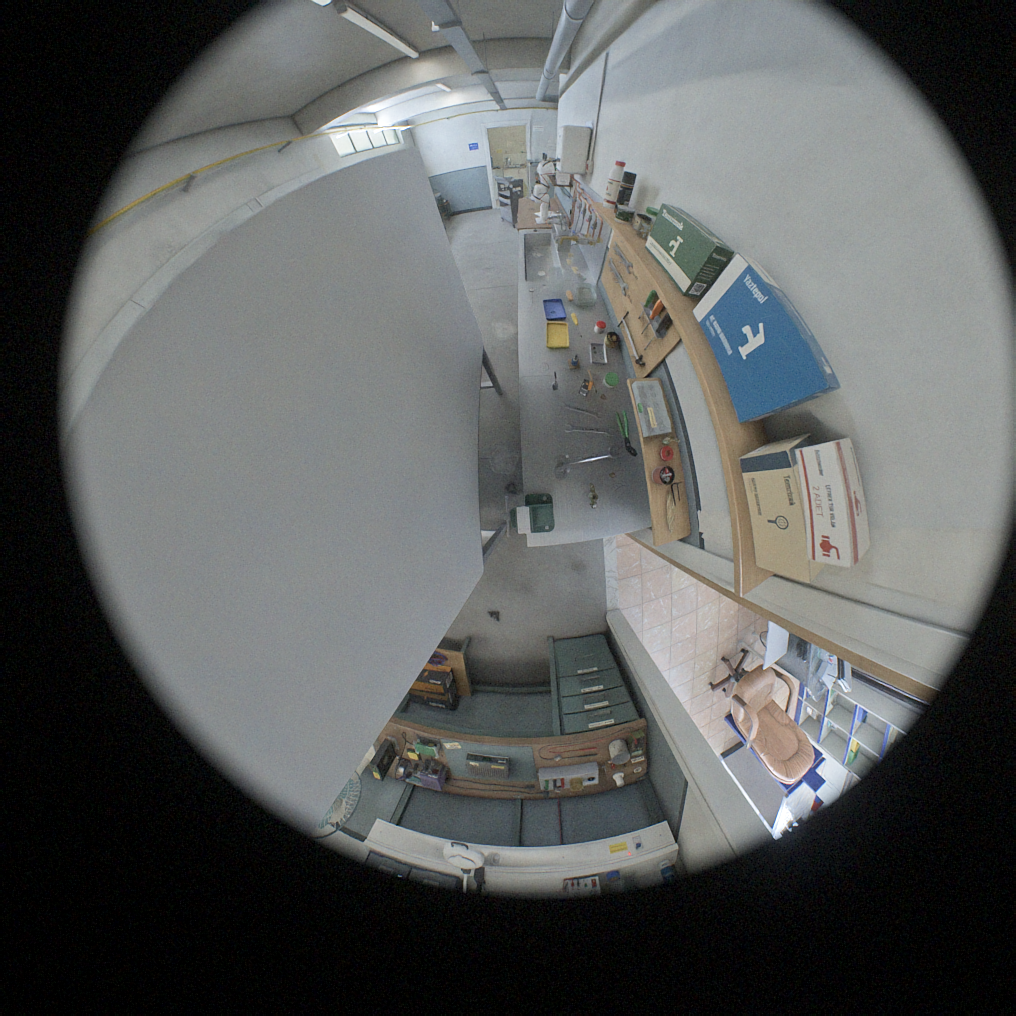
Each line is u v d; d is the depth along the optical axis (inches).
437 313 21.93
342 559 6.23
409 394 16.31
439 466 21.01
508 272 105.47
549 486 31.33
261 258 2.79
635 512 29.51
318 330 6.59
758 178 5.74
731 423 11.07
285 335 4.72
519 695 28.96
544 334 42.66
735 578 7.36
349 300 8.52
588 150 31.32
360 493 9.05
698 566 16.13
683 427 22.73
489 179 127.29
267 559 2.66
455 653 33.06
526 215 74.03
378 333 11.79
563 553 55.17
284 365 4.83
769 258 7.97
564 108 36.79
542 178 51.49
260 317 3.41
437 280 21.04
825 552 3.23
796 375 6.37
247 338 3.01
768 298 7.38
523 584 50.75
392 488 12.35
